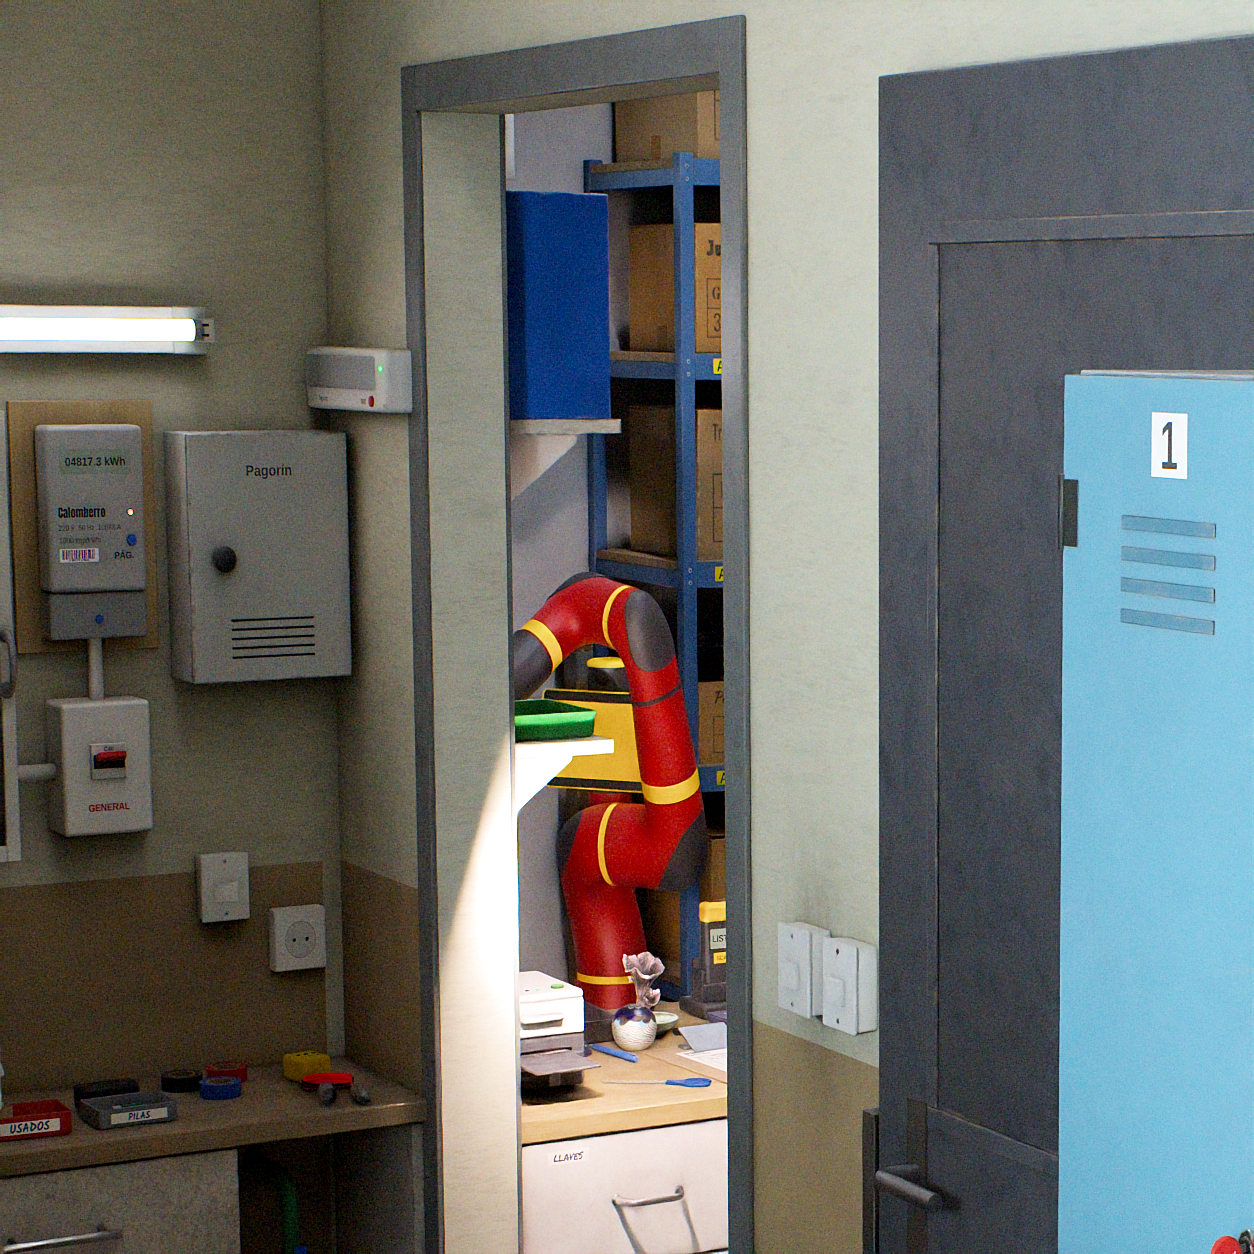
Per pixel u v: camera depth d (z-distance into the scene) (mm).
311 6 5002
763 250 3875
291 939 5140
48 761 4914
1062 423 3287
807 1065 3931
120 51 4853
